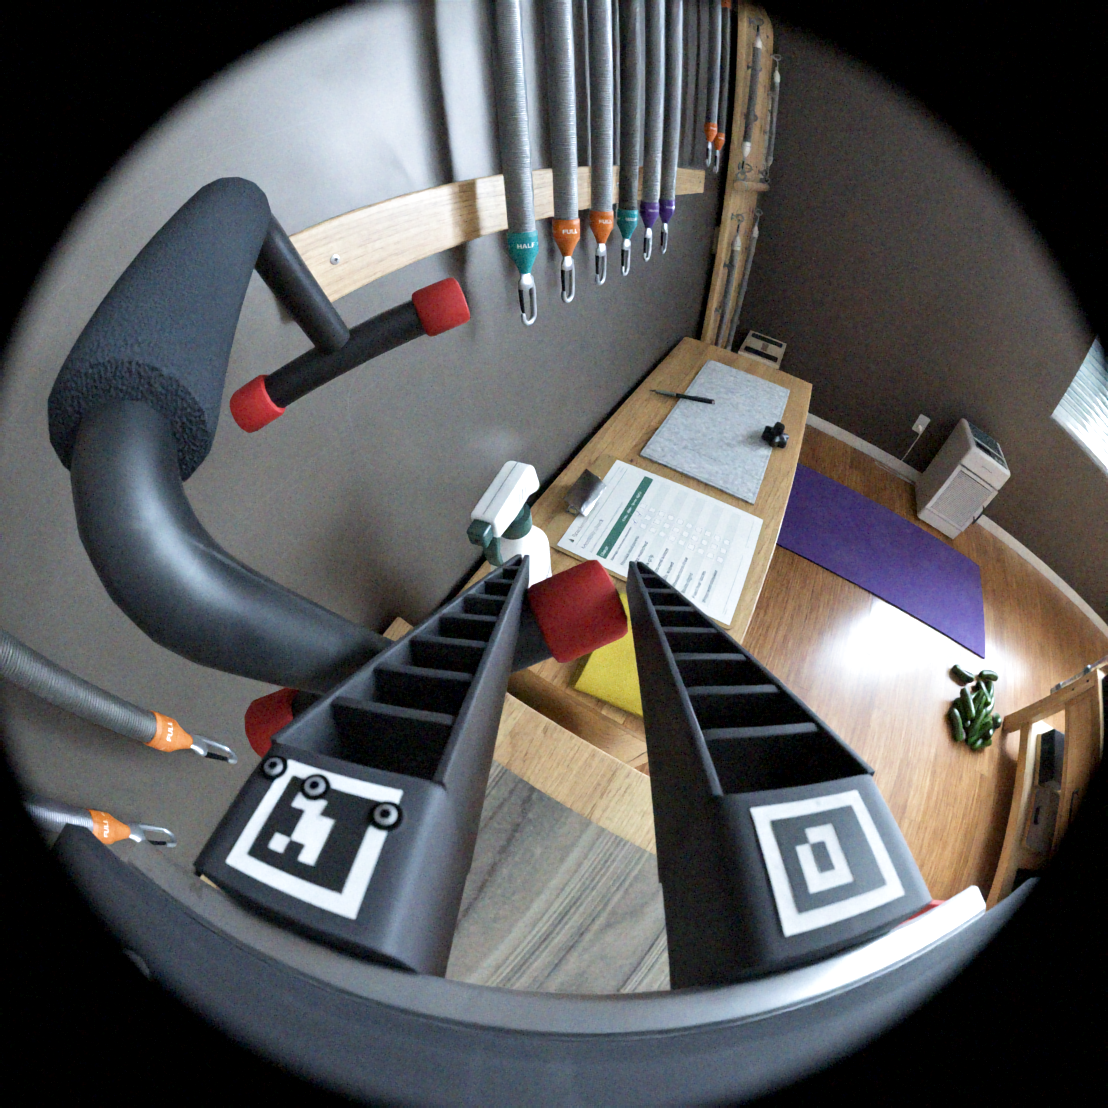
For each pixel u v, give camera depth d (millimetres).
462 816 50
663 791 61
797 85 681
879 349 1443
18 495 83
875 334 1404
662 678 73
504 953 251
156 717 175
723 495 658
